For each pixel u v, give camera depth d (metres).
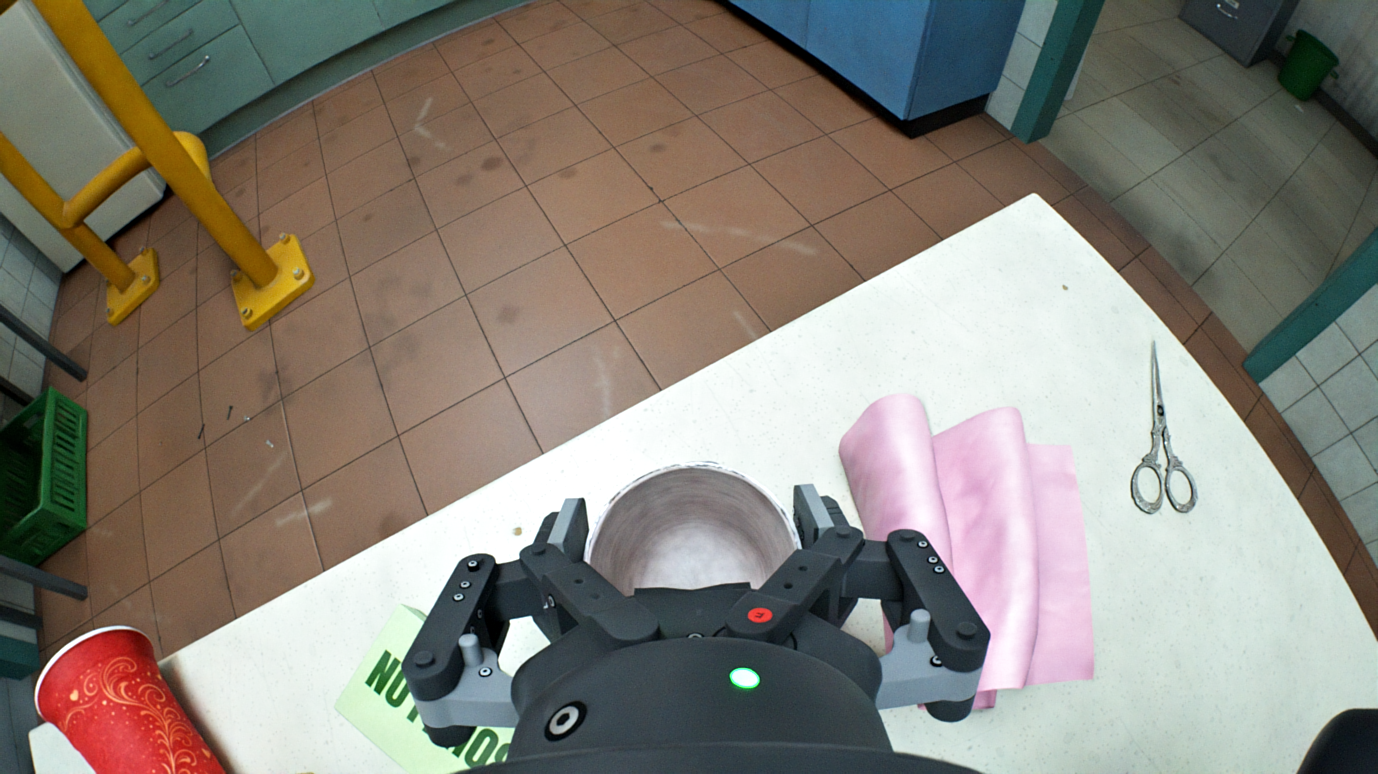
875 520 0.231
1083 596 0.232
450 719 0.124
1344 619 0.196
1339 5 1.348
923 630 0.129
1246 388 1.054
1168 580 0.231
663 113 1.558
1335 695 0.177
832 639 0.128
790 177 1.407
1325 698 0.179
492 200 1.435
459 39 1.893
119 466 1.143
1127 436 0.270
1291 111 1.665
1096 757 0.197
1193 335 1.134
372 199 1.488
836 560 0.152
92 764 0.157
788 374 0.300
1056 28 1.143
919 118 1.407
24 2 0.838
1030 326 0.306
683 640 0.095
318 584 0.260
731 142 1.481
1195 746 0.188
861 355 0.303
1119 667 0.215
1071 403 0.282
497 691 0.125
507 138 1.555
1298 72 1.640
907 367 0.298
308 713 0.229
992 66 1.346
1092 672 0.215
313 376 1.223
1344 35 1.410
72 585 0.936
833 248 1.293
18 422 1.059
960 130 1.487
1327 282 0.808
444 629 0.137
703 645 0.093
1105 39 1.811
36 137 1.114
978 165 1.415
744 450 0.283
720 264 1.287
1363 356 0.740
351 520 1.058
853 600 0.172
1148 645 0.217
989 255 0.331
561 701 0.089
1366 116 1.508
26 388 1.225
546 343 1.218
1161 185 1.384
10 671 0.807
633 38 1.779
